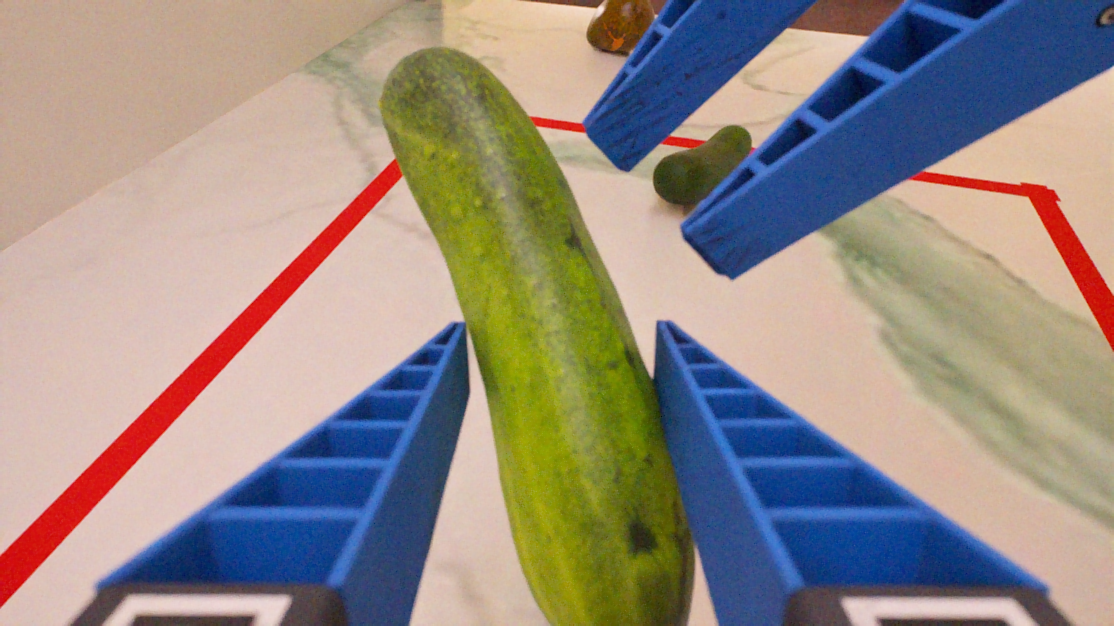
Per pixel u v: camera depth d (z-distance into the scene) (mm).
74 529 319
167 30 599
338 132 661
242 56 698
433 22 942
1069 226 550
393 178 591
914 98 113
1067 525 331
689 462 119
